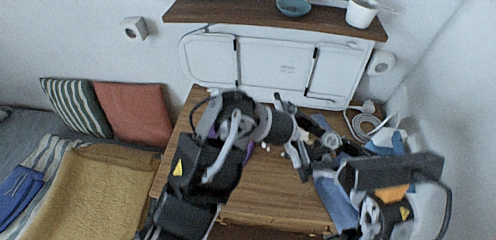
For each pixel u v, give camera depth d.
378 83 0.646
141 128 0.894
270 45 0.543
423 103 0.494
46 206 0.654
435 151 0.431
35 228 0.611
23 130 1.076
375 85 0.656
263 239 1.189
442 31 0.424
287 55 0.558
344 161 0.304
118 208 0.709
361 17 0.373
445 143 0.401
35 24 0.585
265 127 0.268
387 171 0.187
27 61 0.776
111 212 0.705
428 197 0.429
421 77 0.507
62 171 0.737
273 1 0.456
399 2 0.408
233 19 0.413
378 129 0.647
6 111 1.092
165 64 0.713
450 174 0.374
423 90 0.497
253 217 0.621
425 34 0.458
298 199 0.528
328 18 0.415
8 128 1.079
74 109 0.883
